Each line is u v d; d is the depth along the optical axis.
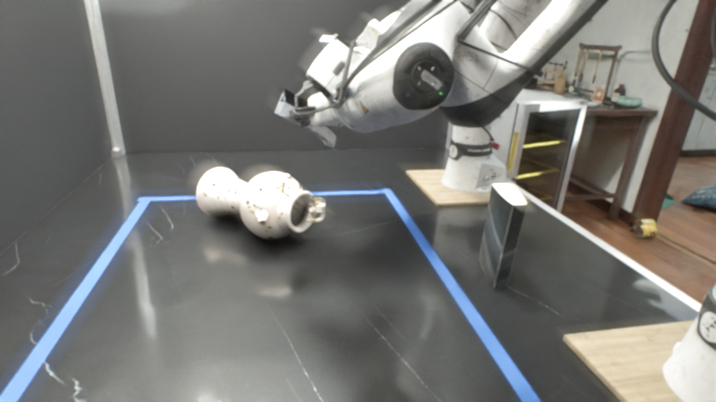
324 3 1.475
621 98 2.664
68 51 1.196
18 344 0.630
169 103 1.505
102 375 0.581
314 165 1.489
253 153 1.598
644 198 2.766
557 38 0.488
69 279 0.790
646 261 2.409
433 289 0.804
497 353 0.649
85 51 1.309
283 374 0.595
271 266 0.858
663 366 0.621
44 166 1.044
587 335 0.679
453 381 0.594
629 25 2.812
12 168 0.915
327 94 0.569
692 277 2.265
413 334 0.683
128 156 1.506
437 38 0.457
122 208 1.093
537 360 0.639
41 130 1.037
